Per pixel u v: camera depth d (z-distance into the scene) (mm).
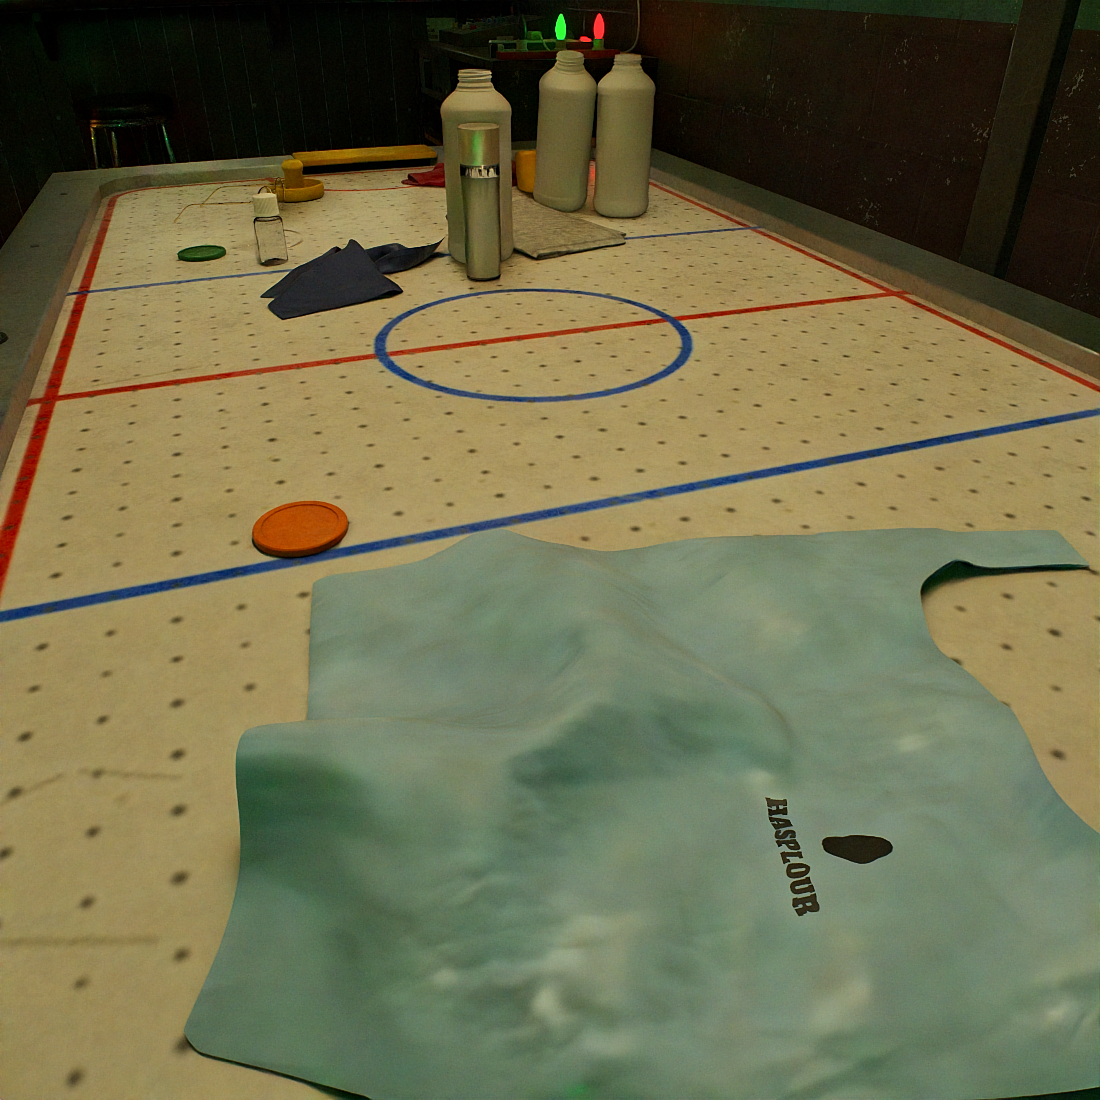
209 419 724
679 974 314
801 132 1993
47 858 363
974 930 316
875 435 705
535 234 1181
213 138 3569
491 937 304
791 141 2035
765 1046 294
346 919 309
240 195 1465
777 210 1284
